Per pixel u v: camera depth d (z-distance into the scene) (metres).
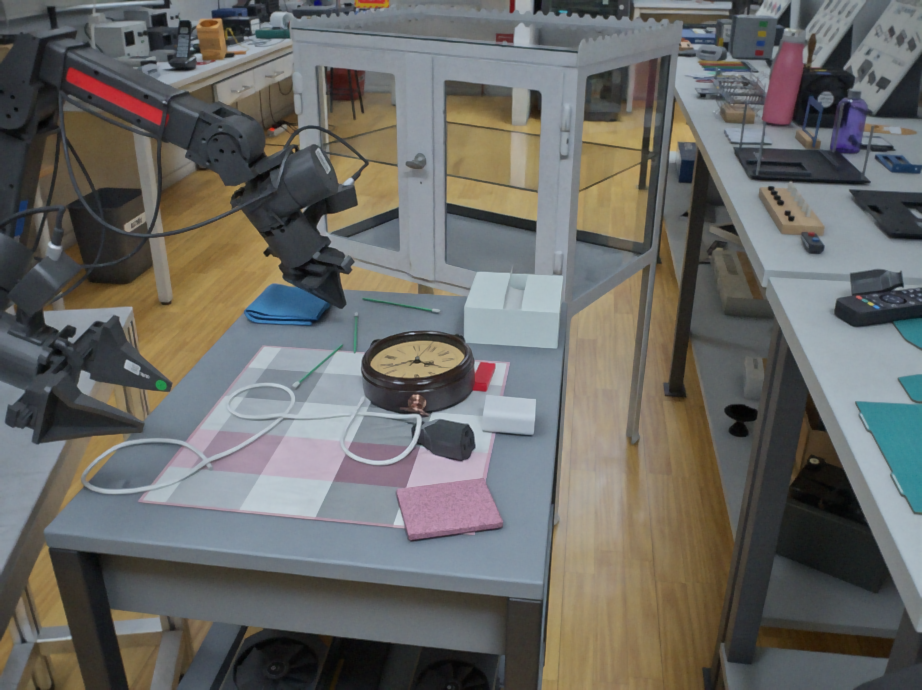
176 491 0.816
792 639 1.722
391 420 0.935
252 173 0.977
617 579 1.886
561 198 1.715
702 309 2.721
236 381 1.015
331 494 0.813
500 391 0.994
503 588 0.713
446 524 0.759
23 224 1.074
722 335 2.547
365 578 0.730
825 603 1.531
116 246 3.360
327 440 0.899
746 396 2.200
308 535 0.760
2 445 0.967
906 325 1.035
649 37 1.808
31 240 3.584
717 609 1.800
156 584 0.812
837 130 1.797
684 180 4.068
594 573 1.903
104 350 0.790
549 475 0.844
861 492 0.758
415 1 7.103
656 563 1.933
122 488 0.822
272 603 0.800
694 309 2.721
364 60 1.872
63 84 0.965
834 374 0.927
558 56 1.607
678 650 1.698
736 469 1.915
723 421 2.102
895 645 0.719
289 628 0.811
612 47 1.682
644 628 1.752
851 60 2.553
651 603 1.818
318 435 0.907
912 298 1.061
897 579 0.662
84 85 0.965
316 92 1.989
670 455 2.330
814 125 2.090
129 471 0.848
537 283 1.164
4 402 1.056
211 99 3.580
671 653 1.691
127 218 3.371
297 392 0.991
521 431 0.904
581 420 2.496
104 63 0.965
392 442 0.895
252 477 0.838
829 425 0.865
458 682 1.027
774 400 1.211
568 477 2.237
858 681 1.369
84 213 3.310
